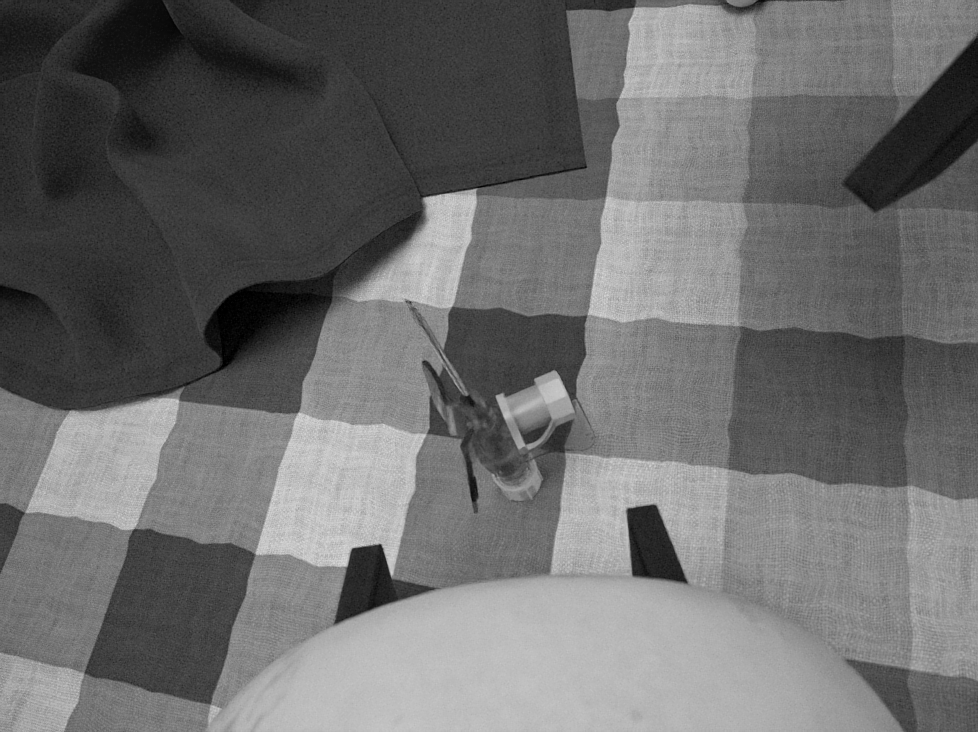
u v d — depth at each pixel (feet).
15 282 0.639
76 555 0.604
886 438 0.503
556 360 0.581
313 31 0.797
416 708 0.178
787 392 0.530
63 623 0.581
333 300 0.650
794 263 0.570
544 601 0.208
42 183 0.753
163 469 0.619
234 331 0.661
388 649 0.202
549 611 0.203
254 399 0.627
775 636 0.206
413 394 0.596
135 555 0.592
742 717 0.171
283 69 0.692
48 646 0.576
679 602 0.210
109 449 0.639
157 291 0.692
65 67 0.690
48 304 0.644
